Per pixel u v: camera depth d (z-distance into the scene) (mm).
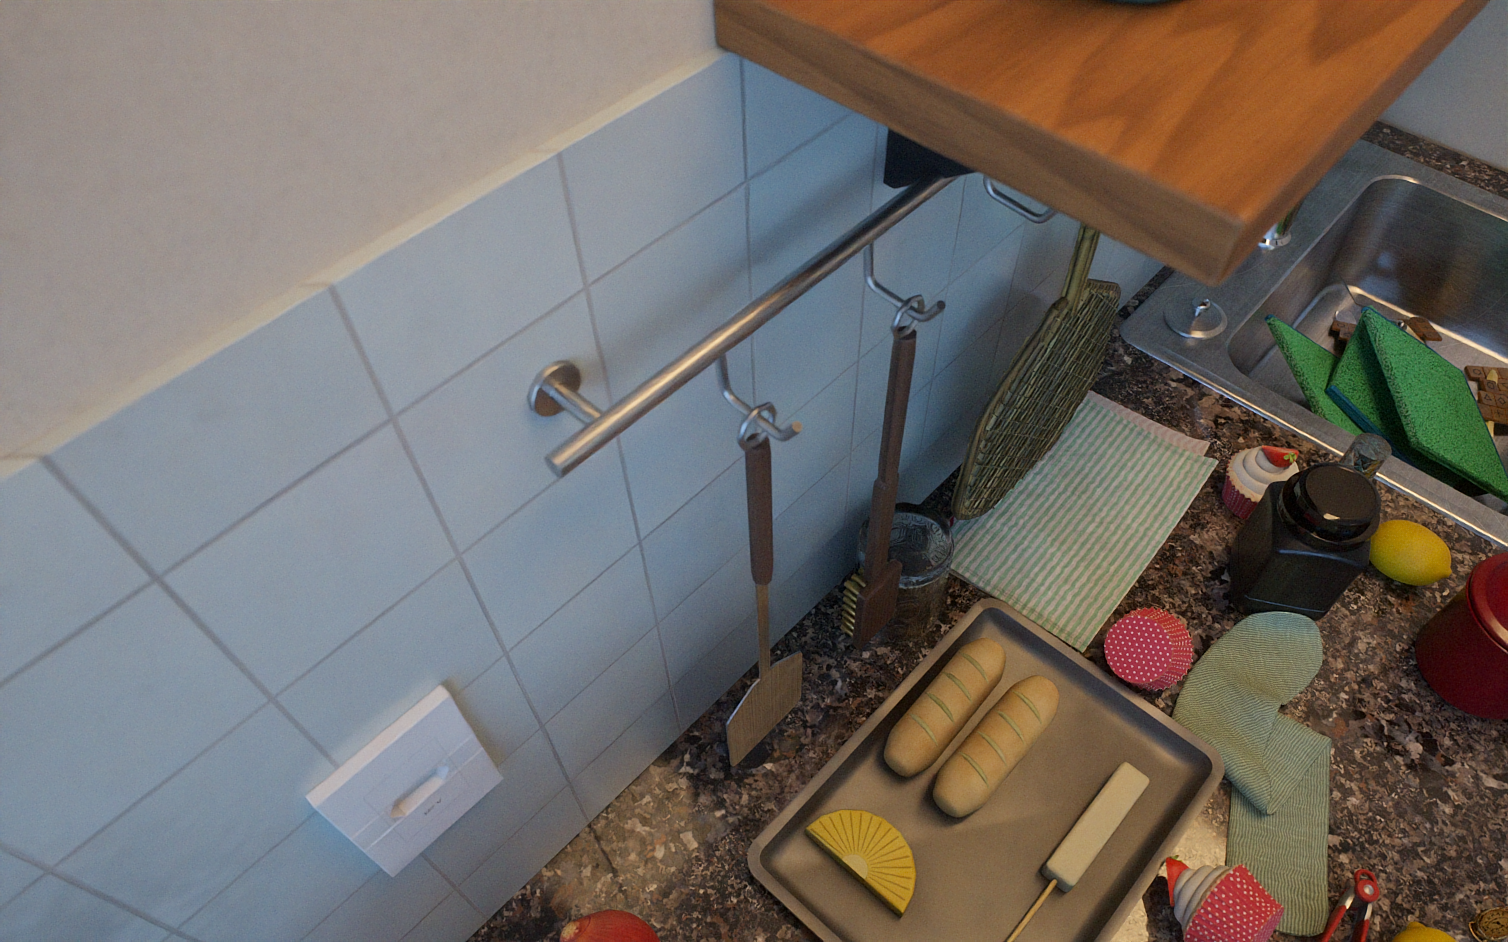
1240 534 897
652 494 577
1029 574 907
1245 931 670
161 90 271
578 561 557
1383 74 352
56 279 278
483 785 599
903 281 667
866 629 779
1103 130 333
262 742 441
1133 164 322
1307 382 1114
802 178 512
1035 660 860
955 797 755
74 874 398
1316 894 741
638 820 787
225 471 347
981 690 808
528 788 669
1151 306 1120
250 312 330
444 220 358
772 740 826
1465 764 802
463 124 351
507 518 486
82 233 276
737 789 801
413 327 375
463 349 401
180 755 407
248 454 351
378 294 355
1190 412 1031
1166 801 786
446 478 436
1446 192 1241
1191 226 319
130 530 331
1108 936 710
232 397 333
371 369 371
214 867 464
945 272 710
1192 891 700
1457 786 792
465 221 366
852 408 720
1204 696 839
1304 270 1218
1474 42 1221
